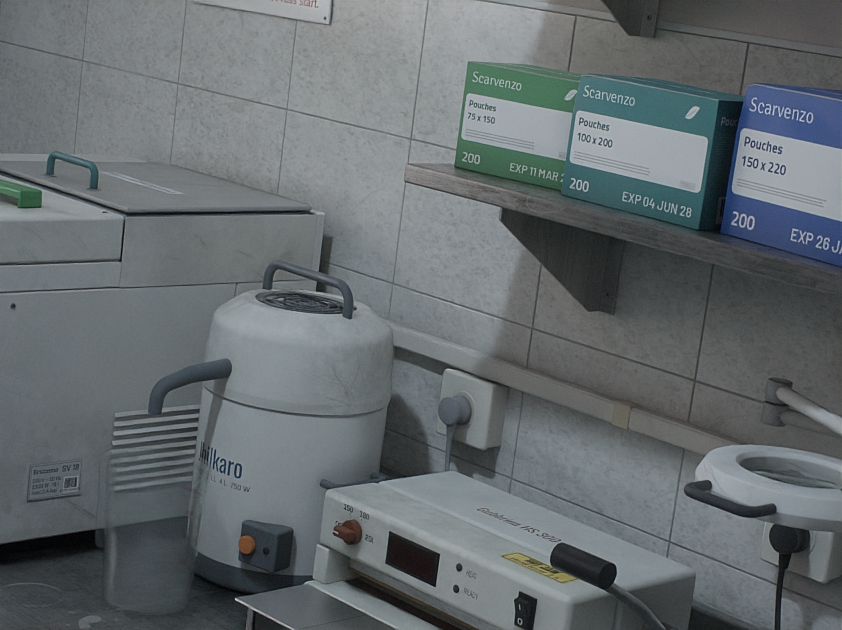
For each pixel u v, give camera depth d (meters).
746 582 2.062
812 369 1.987
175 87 2.759
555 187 2.020
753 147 1.811
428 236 2.394
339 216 2.514
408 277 2.424
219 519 2.226
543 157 2.027
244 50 2.641
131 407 2.335
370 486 2.159
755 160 1.809
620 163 1.917
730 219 1.836
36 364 2.222
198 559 2.257
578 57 2.200
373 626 2.028
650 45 2.122
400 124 2.421
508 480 2.313
